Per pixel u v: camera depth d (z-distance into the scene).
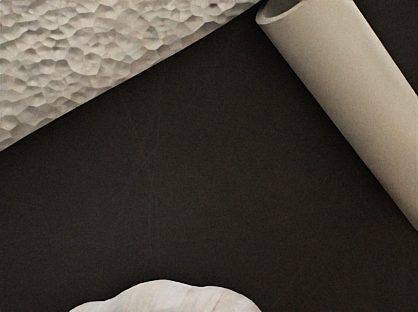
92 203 0.127
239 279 0.142
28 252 0.126
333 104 0.123
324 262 0.147
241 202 0.137
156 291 0.114
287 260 0.144
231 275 0.141
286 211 0.141
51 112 0.114
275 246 0.142
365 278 0.152
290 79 0.132
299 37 0.115
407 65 0.139
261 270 0.143
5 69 0.110
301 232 0.143
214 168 0.133
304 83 0.124
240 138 0.132
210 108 0.129
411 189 0.131
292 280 0.146
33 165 0.122
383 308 0.156
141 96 0.124
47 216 0.125
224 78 0.128
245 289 0.143
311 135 0.137
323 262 0.147
